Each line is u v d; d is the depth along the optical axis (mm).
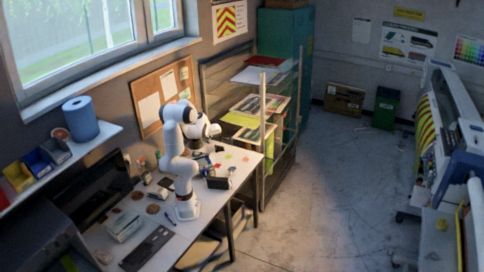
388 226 2692
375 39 4131
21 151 1156
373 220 2787
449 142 1962
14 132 1102
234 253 2390
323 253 2483
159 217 1761
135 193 1928
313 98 5192
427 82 3536
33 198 1206
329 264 2369
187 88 2353
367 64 4361
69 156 1209
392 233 2604
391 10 3775
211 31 2468
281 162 3504
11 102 1057
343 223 2790
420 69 3976
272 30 3149
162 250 1533
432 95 3212
